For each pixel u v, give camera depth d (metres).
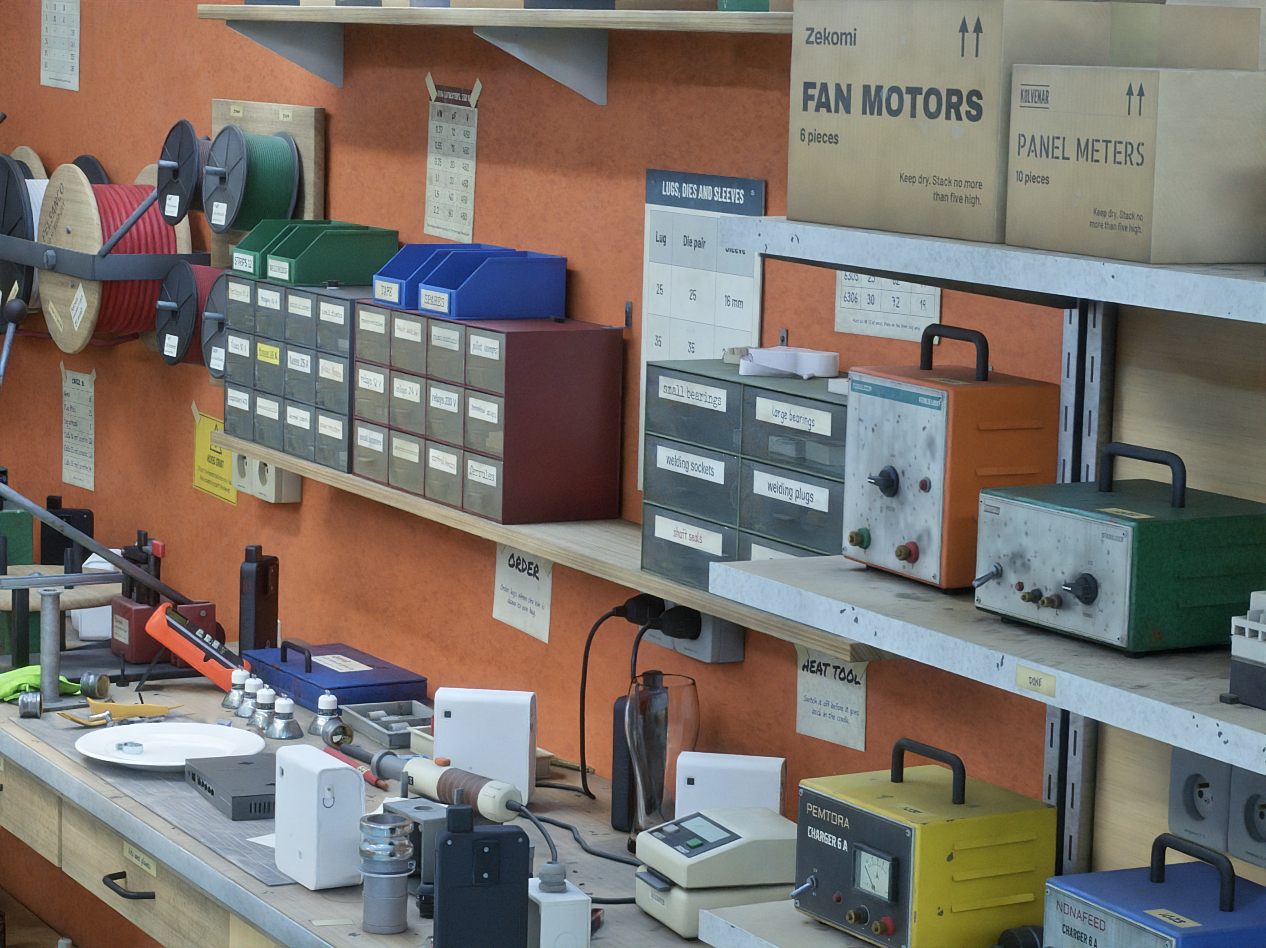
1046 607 2.532
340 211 4.630
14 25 5.917
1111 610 2.463
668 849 3.275
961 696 3.283
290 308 4.368
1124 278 2.322
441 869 3.033
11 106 5.952
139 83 5.345
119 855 3.805
